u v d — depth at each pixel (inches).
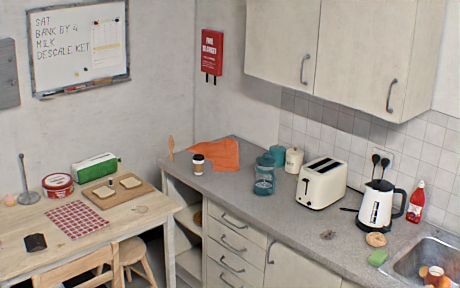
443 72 77.27
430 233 82.63
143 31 113.01
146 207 100.57
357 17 73.42
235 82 117.66
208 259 105.48
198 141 135.24
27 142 100.57
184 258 120.22
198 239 125.31
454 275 78.86
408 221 86.77
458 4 71.61
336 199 92.39
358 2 72.48
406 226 85.16
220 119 125.57
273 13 86.28
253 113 115.75
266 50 90.04
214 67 119.62
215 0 115.30
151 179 130.24
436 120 80.33
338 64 78.71
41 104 100.25
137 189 105.78
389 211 82.45
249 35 92.30
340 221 86.68
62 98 103.56
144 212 98.70
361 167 95.55
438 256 80.96
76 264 76.96
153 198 104.17
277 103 109.03
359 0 72.23
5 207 96.54
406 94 71.66
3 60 87.26
